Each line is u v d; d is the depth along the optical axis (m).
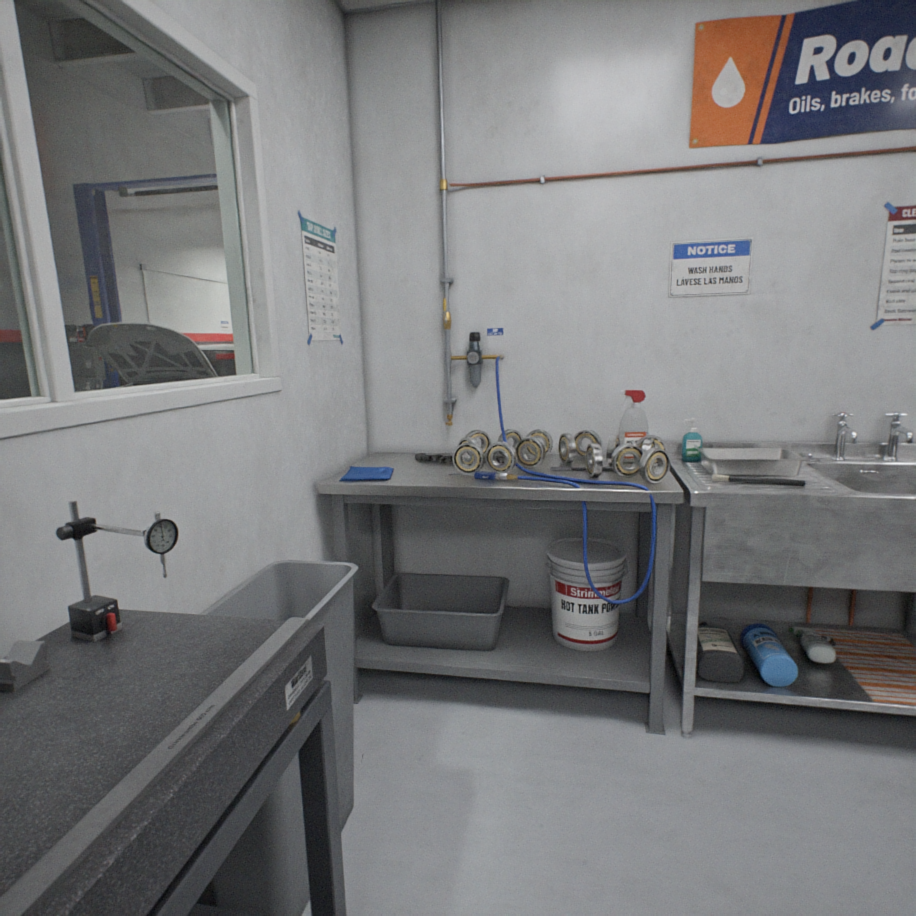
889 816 1.756
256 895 1.390
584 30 2.272
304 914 1.497
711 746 2.065
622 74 2.275
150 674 0.885
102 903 0.558
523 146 2.391
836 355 2.317
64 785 0.665
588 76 2.299
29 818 0.620
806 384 2.357
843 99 2.146
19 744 0.737
